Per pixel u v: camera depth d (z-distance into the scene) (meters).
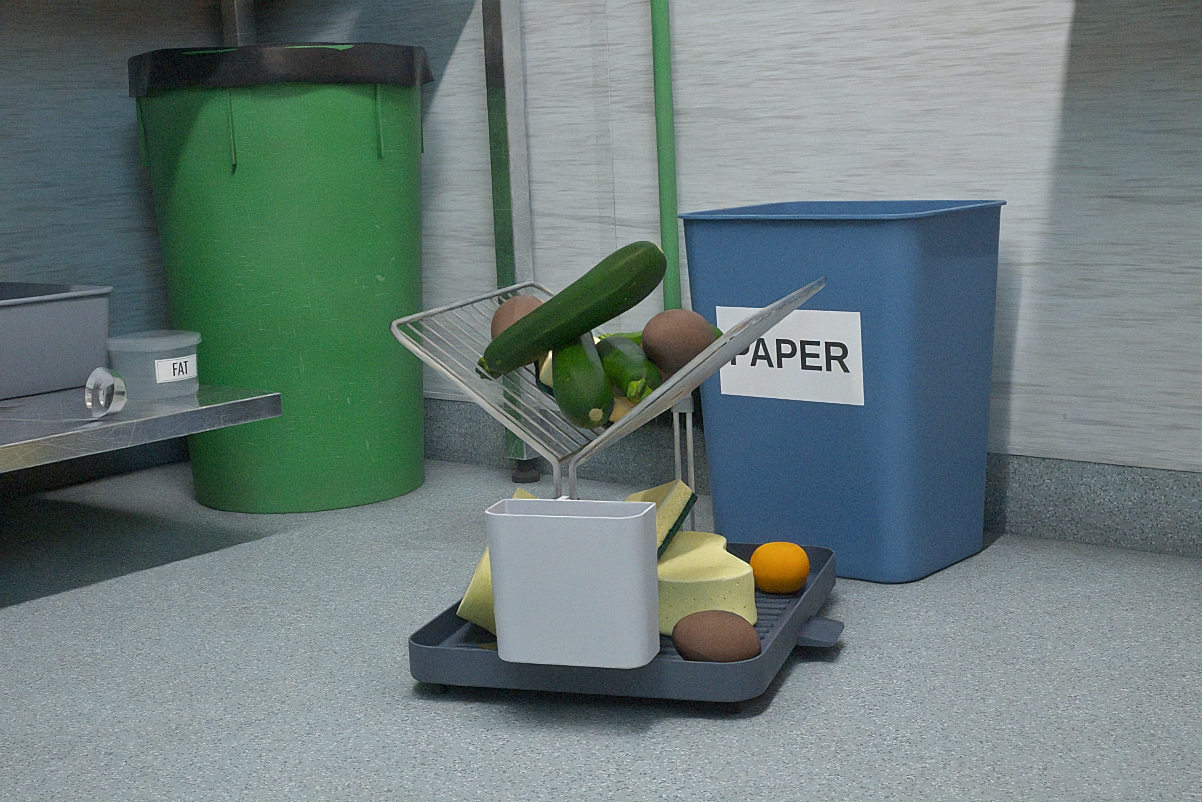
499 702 1.519
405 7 2.537
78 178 2.570
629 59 2.284
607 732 1.432
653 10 2.177
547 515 1.453
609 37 2.300
